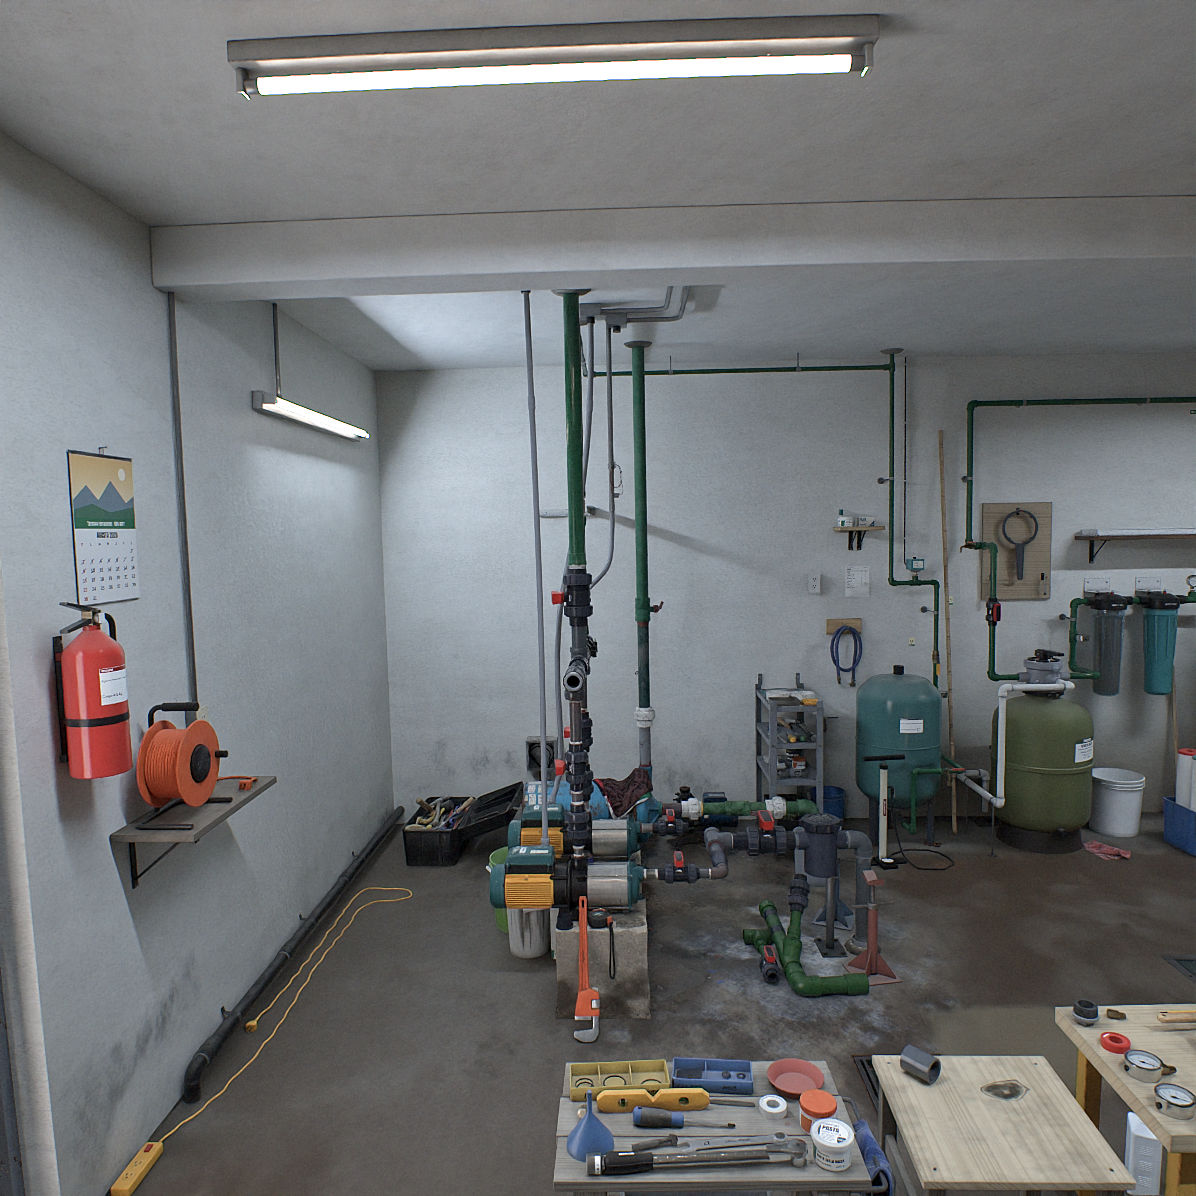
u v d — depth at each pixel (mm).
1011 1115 1685
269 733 3380
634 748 5094
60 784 2112
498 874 3142
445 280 2600
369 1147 2417
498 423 4953
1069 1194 1673
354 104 1868
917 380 4866
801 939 3607
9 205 1959
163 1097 2536
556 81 1794
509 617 5048
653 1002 3149
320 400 4028
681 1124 1673
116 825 2344
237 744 3098
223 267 2561
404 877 4359
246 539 3207
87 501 2230
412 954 3550
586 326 3981
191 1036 2713
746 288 3400
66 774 2137
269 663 3395
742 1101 1743
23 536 1998
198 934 2779
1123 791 4630
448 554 5026
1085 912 3775
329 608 4104
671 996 3187
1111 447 4867
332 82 1629
